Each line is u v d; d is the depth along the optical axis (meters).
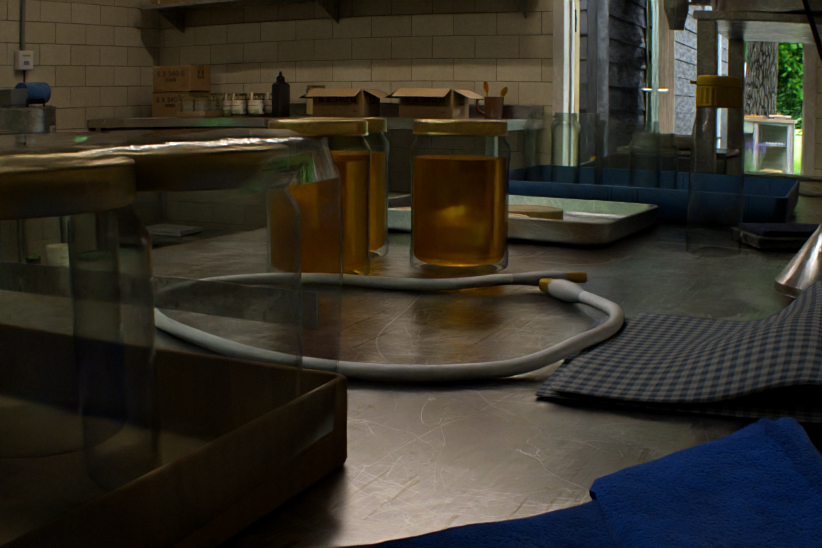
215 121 4.152
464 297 0.592
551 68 3.998
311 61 4.512
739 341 0.396
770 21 1.346
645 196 0.988
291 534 0.262
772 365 0.361
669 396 0.369
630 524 0.234
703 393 0.364
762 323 0.468
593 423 0.357
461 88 4.196
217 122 4.148
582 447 0.331
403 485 0.299
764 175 1.726
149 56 4.842
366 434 0.346
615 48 5.904
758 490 0.247
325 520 0.272
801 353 0.362
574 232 0.799
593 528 0.248
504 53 4.080
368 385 0.407
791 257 0.762
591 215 0.977
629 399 0.372
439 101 3.807
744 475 0.255
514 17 4.033
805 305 0.433
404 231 0.881
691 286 0.631
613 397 0.375
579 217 0.975
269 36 4.595
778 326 0.396
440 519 0.273
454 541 0.237
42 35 4.170
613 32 5.823
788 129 11.716
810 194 1.359
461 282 0.607
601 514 0.254
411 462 0.318
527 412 0.371
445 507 0.282
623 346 0.444
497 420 0.361
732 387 0.361
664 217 0.984
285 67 4.581
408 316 0.539
